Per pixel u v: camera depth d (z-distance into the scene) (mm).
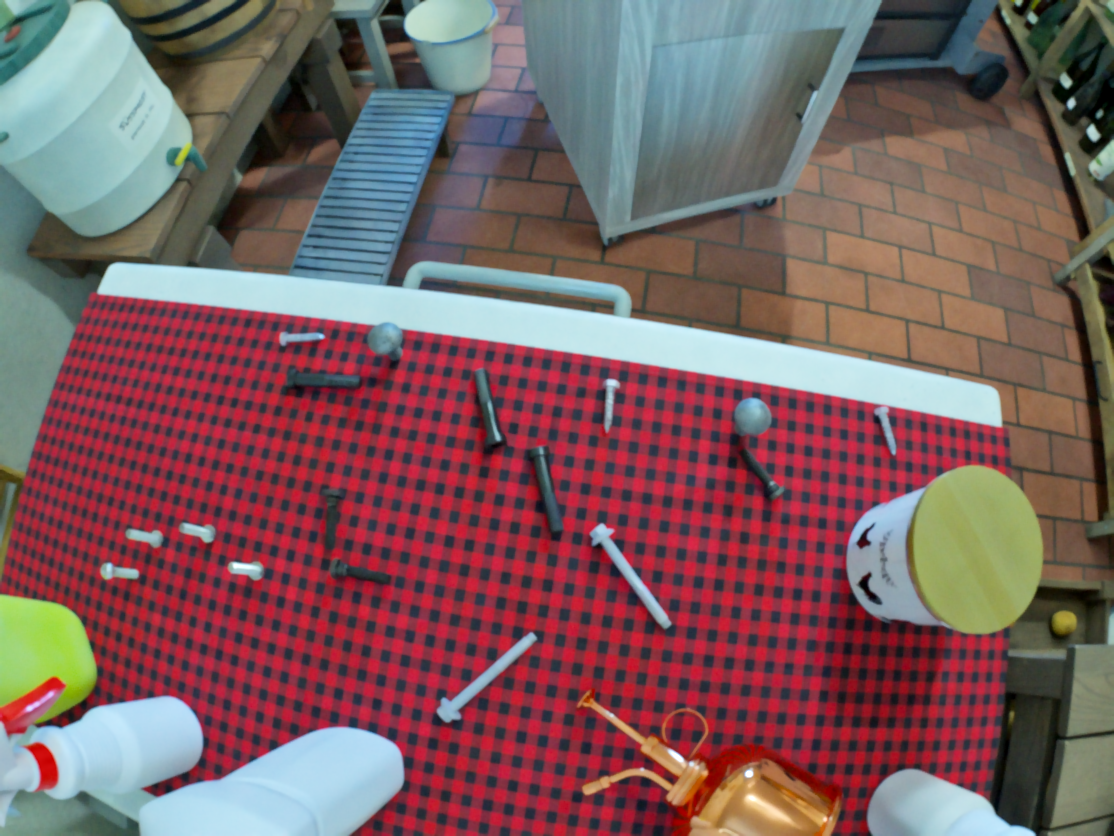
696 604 452
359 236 1338
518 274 572
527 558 464
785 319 1484
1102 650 419
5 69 523
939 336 1473
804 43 985
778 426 498
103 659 426
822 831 296
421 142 1433
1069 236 1610
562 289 570
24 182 693
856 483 482
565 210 1590
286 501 477
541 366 516
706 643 442
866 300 1505
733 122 1174
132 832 462
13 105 556
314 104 1735
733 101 1108
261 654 435
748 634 444
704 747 415
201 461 488
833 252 1554
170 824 200
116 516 470
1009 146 1736
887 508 424
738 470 486
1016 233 1601
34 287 958
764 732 418
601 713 407
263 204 1620
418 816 396
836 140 1697
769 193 1497
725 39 935
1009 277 1544
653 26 869
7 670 300
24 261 913
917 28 1521
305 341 521
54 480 480
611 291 566
